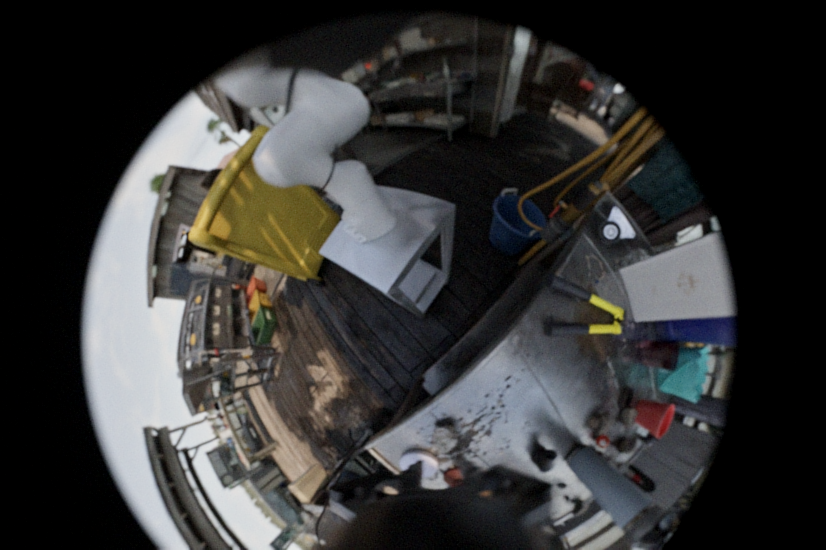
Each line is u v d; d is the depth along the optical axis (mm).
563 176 168
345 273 1338
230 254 551
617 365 134
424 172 1120
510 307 713
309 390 1496
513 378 215
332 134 82
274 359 1702
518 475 51
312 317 1450
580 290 148
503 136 760
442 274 942
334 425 1418
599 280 150
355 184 201
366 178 205
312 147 85
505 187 912
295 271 997
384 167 1246
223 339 926
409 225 375
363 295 1287
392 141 1215
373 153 1297
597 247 141
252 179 275
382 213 322
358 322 1301
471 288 1074
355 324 1309
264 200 434
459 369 788
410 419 251
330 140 91
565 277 180
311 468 694
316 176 139
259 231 534
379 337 1255
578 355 176
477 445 228
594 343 161
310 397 1498
